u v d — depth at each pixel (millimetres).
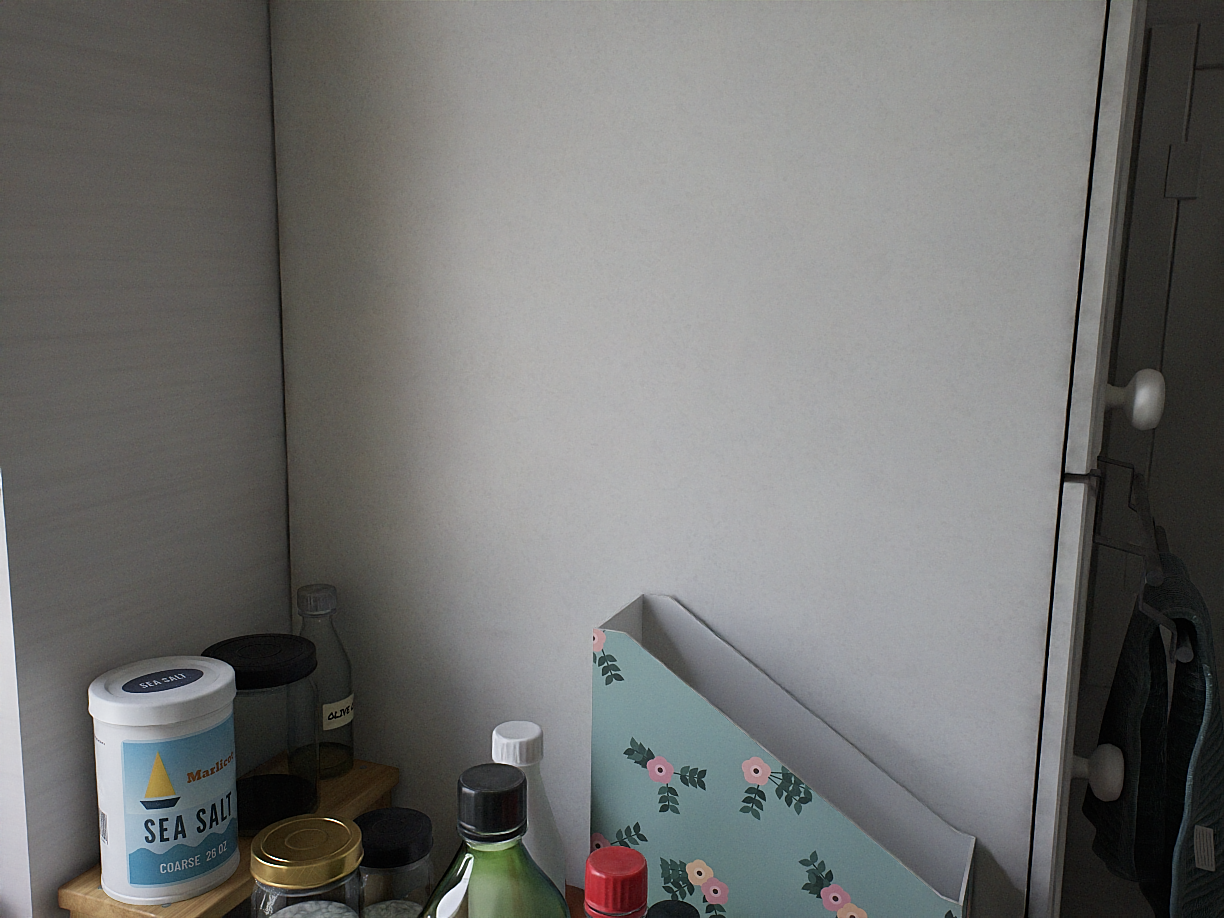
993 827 768
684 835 751
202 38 825
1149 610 743
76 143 733
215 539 879
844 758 792
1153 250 1272
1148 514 887
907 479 753
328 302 903
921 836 780
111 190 761
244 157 873
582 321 823
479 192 838
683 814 749
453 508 890
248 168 878
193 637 866
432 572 907
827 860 717
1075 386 706
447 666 915
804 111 741
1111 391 728
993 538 738
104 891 757
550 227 821
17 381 707
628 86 783
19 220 700
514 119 818
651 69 775
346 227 886
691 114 769
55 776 761
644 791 757
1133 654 800
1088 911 1421
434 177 850
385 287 881
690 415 803
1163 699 795
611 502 837
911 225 726
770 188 757
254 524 919
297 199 899
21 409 711
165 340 815
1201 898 806
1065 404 709
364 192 875
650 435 817
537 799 748
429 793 942
